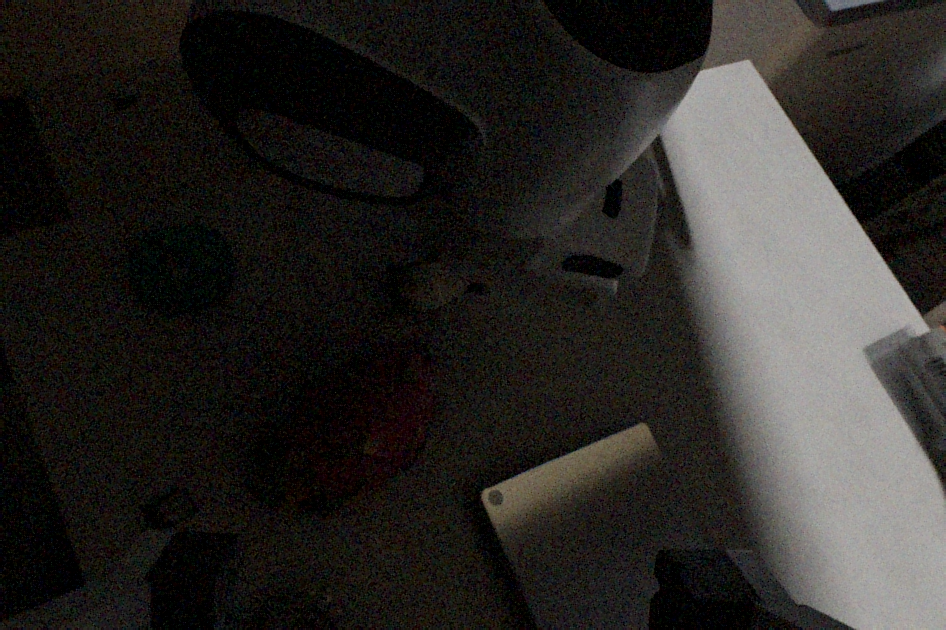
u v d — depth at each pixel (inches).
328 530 18.35
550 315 22.72
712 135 27.99
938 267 79.41
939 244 78.40
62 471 17.08
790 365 24.85
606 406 22.10
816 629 3.90
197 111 39.85
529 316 22.48
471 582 18.92
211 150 39.21
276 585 17.52
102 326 18.58
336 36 9.54
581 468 20.36
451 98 10.06
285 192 21.58
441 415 20.40
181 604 4.07
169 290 18.96
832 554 22.51
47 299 18.43
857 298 27.02
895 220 58.36
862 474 24.02
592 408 21.92
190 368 18.84
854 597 22.17
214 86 10.25
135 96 38.88
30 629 3.53
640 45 8.99
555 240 14.21
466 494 19.76
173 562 4.23
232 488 18.05
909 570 23.15
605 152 10.49
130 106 38.76
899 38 46.04
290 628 17.26
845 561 22.56
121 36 54.18
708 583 4.33
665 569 4.65
